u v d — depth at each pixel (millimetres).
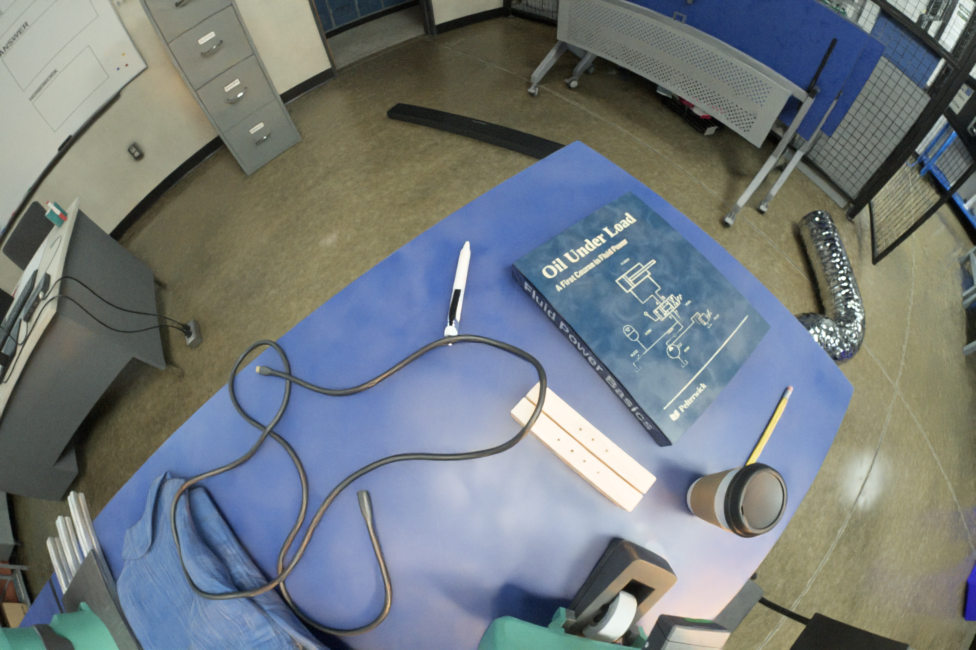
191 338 1166
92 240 805
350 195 1517
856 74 742
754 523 192
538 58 2092
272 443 333
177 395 1098
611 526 291
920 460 768
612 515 296
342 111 1886
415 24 2604
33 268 570
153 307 1135
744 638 638
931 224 1453
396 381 365
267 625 197
